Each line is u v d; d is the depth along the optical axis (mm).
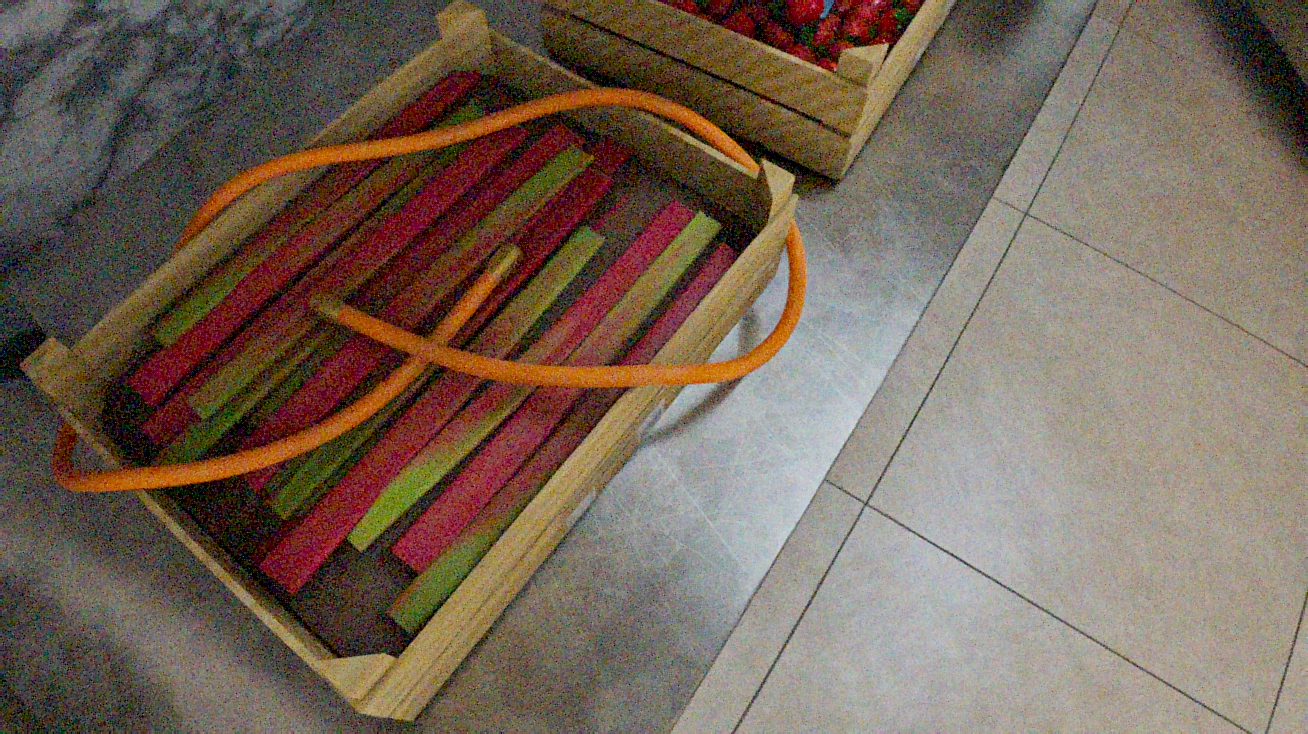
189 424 471
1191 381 789
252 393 470
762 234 497
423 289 494
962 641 674
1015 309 827
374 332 465
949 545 713
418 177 543
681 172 563
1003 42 729
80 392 461
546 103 536
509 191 543
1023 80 705
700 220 532
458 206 538
